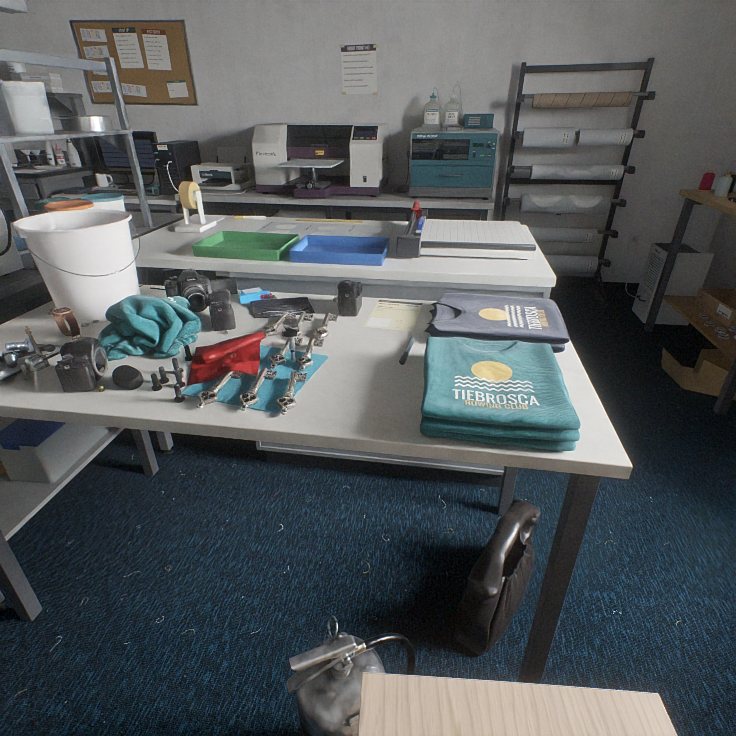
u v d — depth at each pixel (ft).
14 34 12.293
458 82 11.209
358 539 5.500
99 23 11.814
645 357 9.453
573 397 3.237
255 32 11.390
